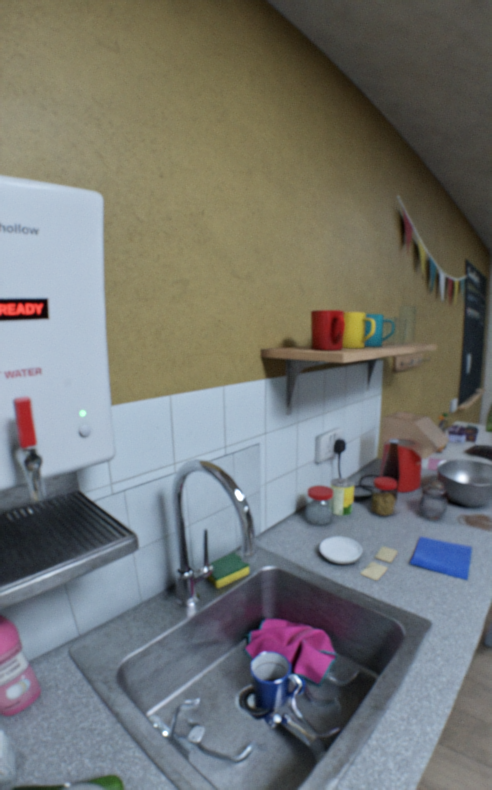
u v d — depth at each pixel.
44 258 0.414
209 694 0.672
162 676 0.646
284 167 0.915
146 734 0.440
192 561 0.839
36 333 0.422
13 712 0.436
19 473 0.425
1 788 0.322
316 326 0.863
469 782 0.878
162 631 0.656
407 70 1.038
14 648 0.447
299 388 1.085
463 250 2.640
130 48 0.539
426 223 1.863
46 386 0.441
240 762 0.522
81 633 0.628
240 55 0.736
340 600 0.764
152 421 0.714
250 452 0.951
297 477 1.140
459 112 1.257
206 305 0.785
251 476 0.967
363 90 1.189
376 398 1.537
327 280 1.139
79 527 0.478
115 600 0.684
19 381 0.414
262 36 0.776
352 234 1.232
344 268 1.213
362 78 1.114
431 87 1.118
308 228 1.030
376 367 1.498
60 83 0.469
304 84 0.932
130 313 0.651
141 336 0.675
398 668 0.556
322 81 0.997
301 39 0.893
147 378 0.698
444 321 2.314
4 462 0.409
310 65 0.941
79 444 0.485
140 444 0.699
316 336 0.869
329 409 1.237
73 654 0.576
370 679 0.698
